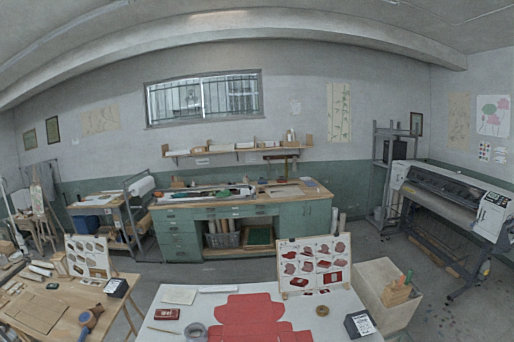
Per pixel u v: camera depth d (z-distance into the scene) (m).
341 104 2.796
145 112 2.714
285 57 2.570
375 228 3.022
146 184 2.529
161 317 0.872
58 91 2.373
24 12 0.600
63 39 1.244
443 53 1.754
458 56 1.753
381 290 0.962
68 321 0.683
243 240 2.791
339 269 1.063
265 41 2.488
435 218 2.972
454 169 2.490
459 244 2.129
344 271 1.062
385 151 2.731
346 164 3.063
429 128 2.955
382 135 2.680
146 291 1.939
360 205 3.284
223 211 2.272
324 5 1.533
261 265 2.430
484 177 1.878
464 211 1.320
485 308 1.036
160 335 0.777
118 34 1.564
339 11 1.614
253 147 2.726
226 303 1.012
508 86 1.209
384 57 2.586
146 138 2.775
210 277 2.232
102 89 2.487
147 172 2.837
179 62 2.499
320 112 2.820
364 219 3.362
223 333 0.818
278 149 2.945
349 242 1.081
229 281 2.164
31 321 0.568
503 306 0.928
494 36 0.998
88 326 0.677
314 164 3.036
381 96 2.775
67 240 1.043
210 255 2.487
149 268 2.349
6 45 0.774
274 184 2.817
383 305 0.856
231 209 2.270
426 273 1.819
